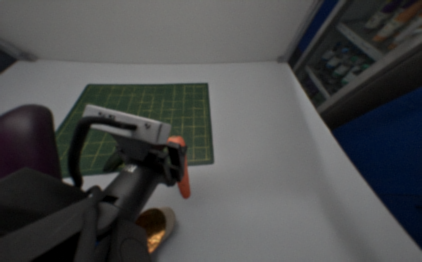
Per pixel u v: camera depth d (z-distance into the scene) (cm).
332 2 168.9
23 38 66.0
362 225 39.8
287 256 35.6
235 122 56.4
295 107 61.3
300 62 129.7
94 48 68.6
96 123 10.1
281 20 63.2
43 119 20.6
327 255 36.3
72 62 73.2
